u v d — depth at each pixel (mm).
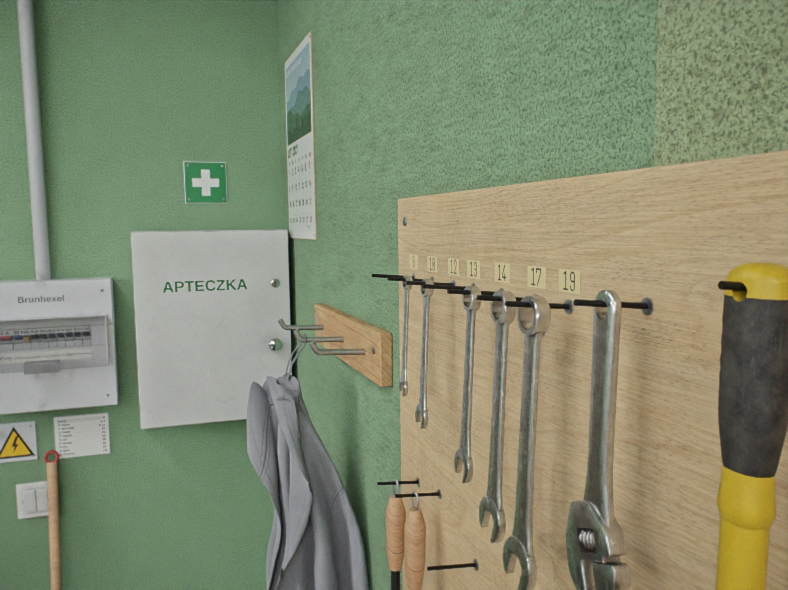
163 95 1727
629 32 495
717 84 421
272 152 1823
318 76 1396
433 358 829
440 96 819
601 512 455
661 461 457
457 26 766
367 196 1115
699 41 433
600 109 531
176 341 1648
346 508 1194
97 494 1768
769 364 324
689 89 443
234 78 1776
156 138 1732
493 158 700
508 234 640
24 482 1713
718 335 405
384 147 1023
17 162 1642
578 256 535
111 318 1659
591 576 472
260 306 1702
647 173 457
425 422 754
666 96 463
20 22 1581
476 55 725
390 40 977
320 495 1199
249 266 1684
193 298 1650
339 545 1252
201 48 1744
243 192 1810
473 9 727
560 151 585
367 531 1206
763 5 387
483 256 690
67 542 1757
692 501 432
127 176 1719
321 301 1463
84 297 1636
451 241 763
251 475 1887
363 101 1112
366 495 1202
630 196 474
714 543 416
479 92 722
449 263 770
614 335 443
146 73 1710
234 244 1668
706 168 408
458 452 666
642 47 483
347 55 1188
